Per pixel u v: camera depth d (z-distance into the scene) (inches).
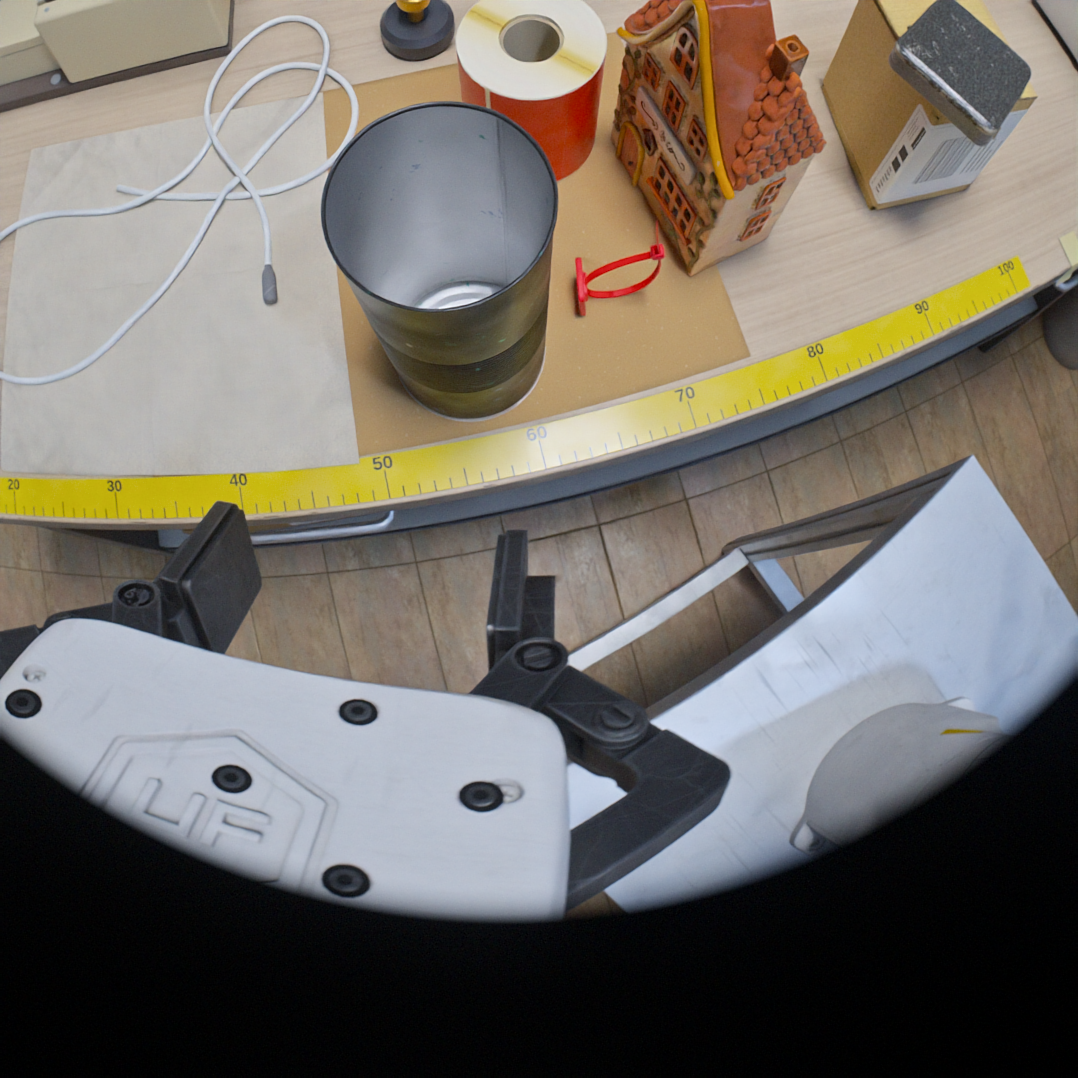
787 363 17.82
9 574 39.76
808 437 48.47
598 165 21.71
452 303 19.14
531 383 17.29
